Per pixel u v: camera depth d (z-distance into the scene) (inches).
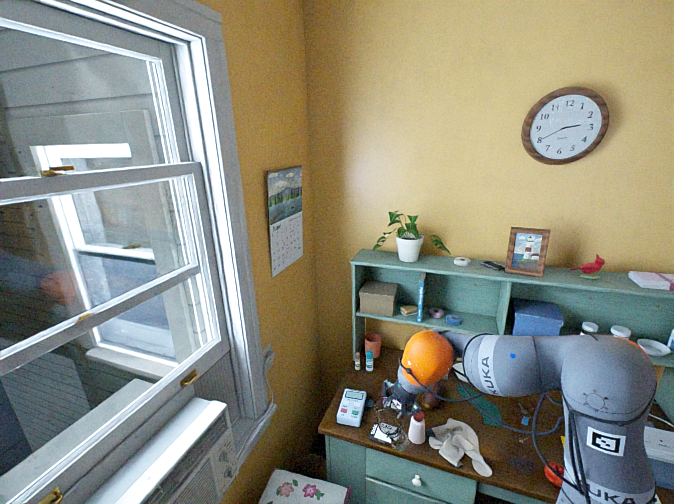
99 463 30.45
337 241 65.63
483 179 52.81
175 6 30.77
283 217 53.11
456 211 55.82
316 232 66.66
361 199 61.08
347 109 56.81
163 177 34.48
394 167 57.13
